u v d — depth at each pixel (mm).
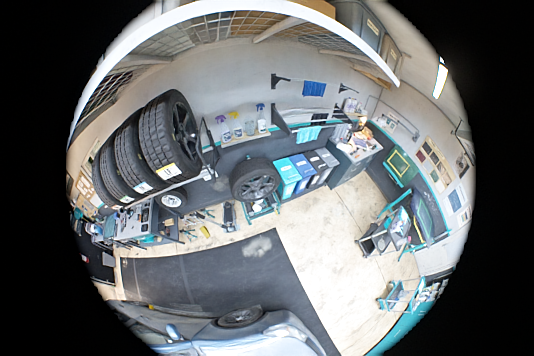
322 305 931
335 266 1321
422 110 562
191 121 742
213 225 1760
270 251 1543
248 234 1705
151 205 999
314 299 1023
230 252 1506
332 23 126
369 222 1702
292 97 1070
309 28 226
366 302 732
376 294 758
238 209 1965
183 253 1375
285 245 1603
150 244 1155
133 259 889
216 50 484
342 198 2075
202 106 798
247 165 1181
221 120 908
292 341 311
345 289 1032
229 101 878
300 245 1593
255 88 875
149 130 310
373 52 203
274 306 994
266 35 322
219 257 1438
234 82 762
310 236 1674
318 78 951
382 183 2038
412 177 1128
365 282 1007
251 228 1768
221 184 1656
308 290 1134
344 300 903
